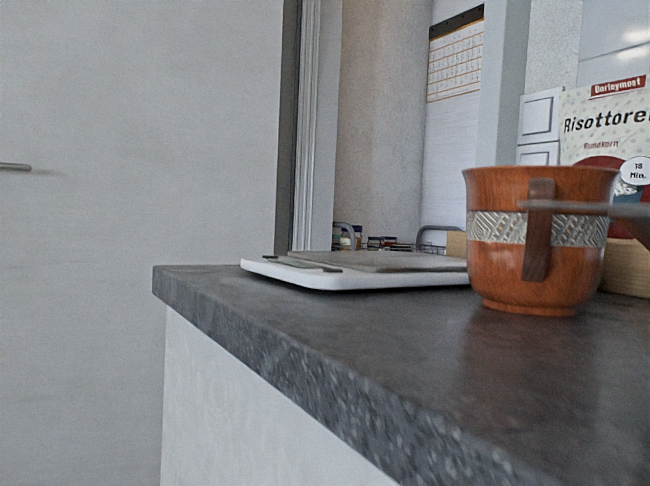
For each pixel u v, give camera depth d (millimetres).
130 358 1535
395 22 2088
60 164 1443
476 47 1935
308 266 434
